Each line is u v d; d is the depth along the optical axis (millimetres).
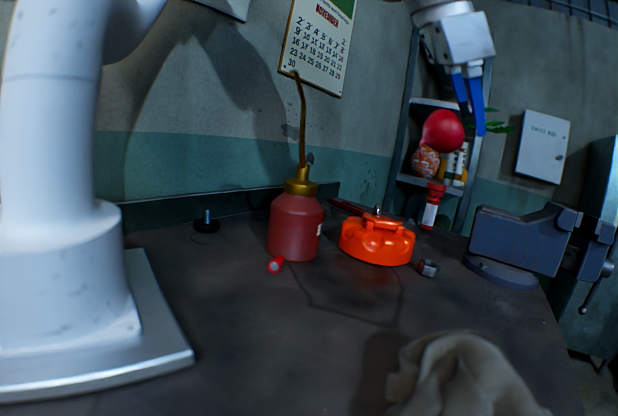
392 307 287
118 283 161
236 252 359
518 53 1473
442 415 115
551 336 232
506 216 395
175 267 286
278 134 578
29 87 82
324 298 288
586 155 1303
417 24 227
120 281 165
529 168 1482
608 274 291
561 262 345
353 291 311
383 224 412
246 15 396
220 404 136
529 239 366
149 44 289
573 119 1323
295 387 164
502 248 395
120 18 135
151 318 175
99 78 131
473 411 110
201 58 369
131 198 344
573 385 147
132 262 242
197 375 154
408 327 252
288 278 318
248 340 203
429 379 142
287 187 358
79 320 121
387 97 1020
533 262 364
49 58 85
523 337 235
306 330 230
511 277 364
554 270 341
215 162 462
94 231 137
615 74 1012
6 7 98
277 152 593
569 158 1391
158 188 380
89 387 103
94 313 133
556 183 1377
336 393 163
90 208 148
